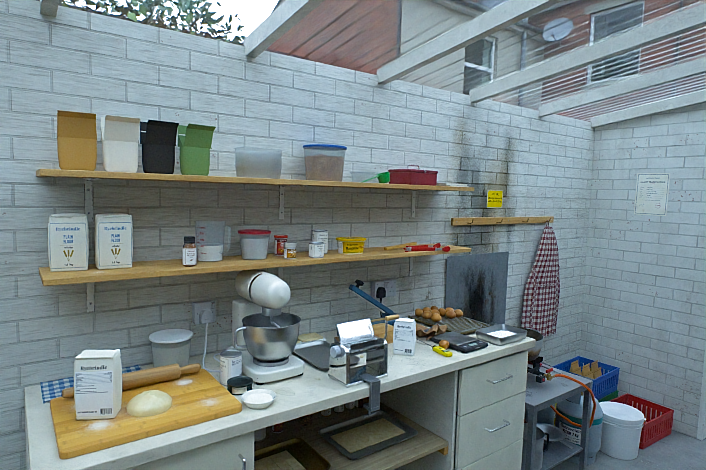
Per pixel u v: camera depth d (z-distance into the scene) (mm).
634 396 3360
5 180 1484
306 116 2104
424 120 2534
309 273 2183
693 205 3096
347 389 1606
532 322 3198
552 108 3069
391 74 2241
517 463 2269
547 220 3235
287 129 2054
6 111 1471
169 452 1240
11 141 1484
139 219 1727
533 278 3179
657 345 3292
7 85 1467
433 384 2073
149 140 1605
